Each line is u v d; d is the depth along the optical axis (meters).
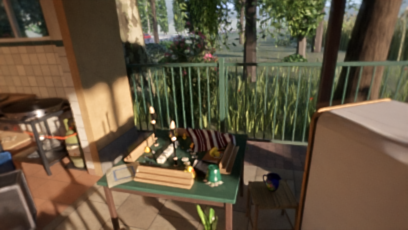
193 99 4.042
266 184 1.795
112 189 1.575
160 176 1.496
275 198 1.728
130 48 5.453
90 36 2.425
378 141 0.926
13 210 1.893
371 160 0.953
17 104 2.895
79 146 2.841
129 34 5.360
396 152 0.862
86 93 2.429
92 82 2.499
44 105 2.825
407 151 0.836
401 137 0.894
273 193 1.781
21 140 3.313
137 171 1.567
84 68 2.379
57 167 3.007
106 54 2.676
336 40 2.004
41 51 3.089
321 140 1.205
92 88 2.505
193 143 1.904
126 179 1.549
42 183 2.690
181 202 2.283
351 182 1.064
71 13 2.182
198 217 2.088
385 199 0.922
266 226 1.954
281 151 3.109
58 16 2.143
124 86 3.046
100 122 2.661
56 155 3.010
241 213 2.107
